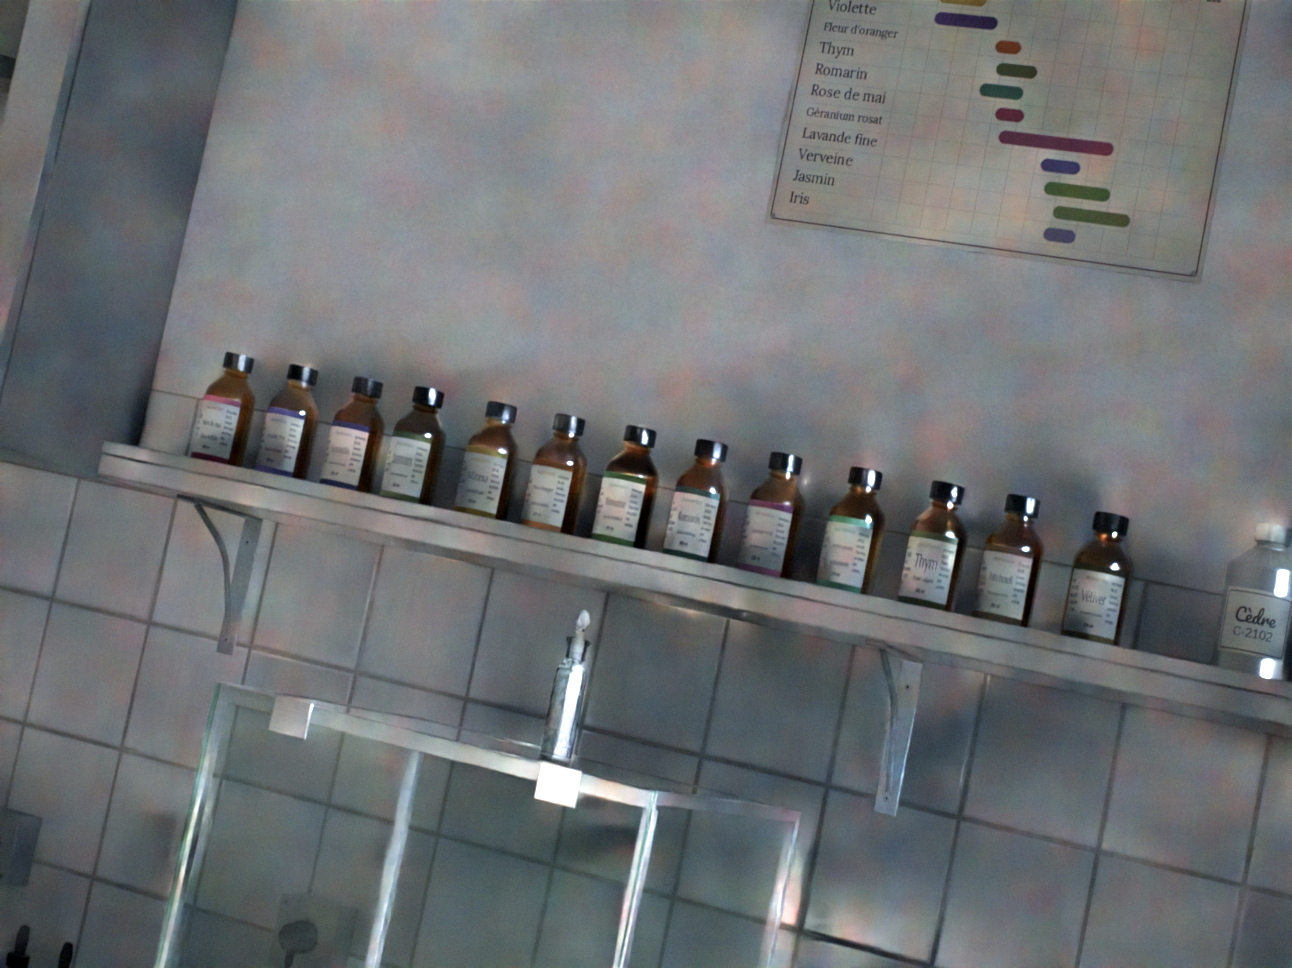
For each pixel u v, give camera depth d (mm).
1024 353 2420
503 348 2648
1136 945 2283
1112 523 2250
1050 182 2437
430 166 2722
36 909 2760
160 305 2806
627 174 2625
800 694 2452
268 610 2708
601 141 2644
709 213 2580
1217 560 2313
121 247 2714
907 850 2383
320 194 2772
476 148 2703
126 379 2764
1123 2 2439
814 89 2554
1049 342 2412
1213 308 2355
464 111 2717
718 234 2571
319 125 2789
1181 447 2344
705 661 2497
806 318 2517
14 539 2857
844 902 2398
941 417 2443
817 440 2490
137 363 2780
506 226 2672
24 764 2799
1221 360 2343
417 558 2646
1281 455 2306
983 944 2339
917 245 2483
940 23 2511
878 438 2465
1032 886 2330
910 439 2451
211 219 2825
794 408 2505
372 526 2446
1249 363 2333
